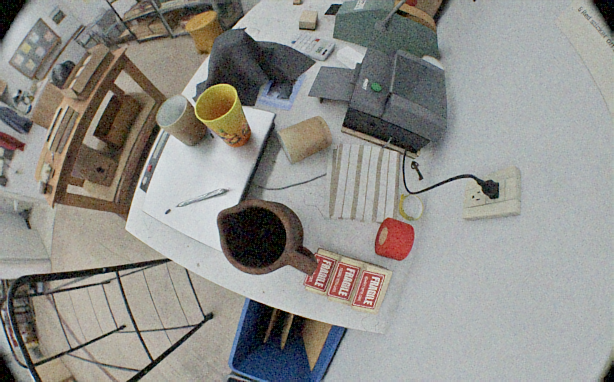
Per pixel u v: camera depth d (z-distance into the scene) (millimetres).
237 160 393
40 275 180
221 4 1445
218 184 384
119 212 1185
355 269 374
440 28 479
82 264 1180
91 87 612
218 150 396
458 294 237
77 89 507
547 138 123
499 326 135
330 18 556
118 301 1155
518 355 86
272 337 908
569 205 86
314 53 494
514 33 145
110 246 1241
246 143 399
